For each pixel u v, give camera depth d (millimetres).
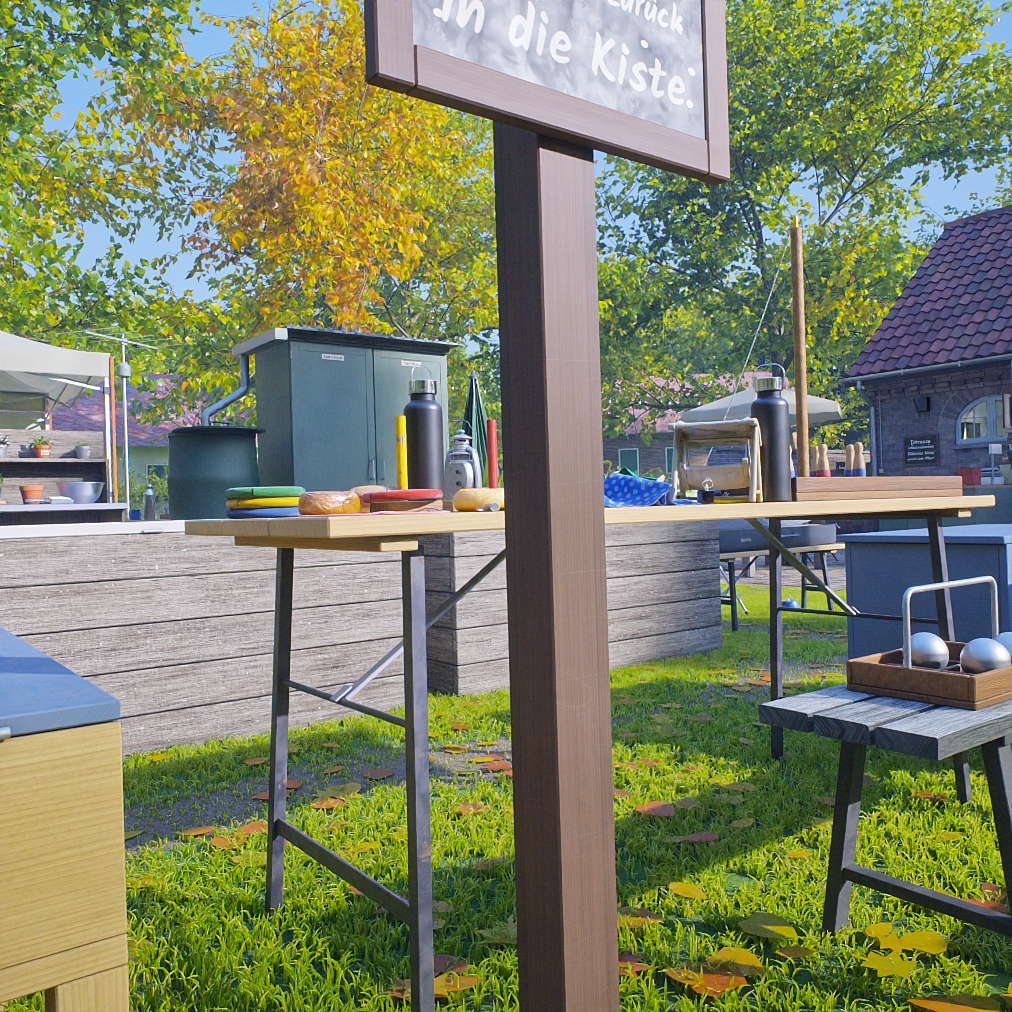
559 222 820
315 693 1533
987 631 2523
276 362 5887
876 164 30629
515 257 837
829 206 33952
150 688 2838
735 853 1892
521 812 849
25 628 2630
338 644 3253
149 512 6956
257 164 18563
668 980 1425
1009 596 2479
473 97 740
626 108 851
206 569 2951
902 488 2048
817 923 1601
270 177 19039
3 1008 1392
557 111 795
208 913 1662
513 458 847
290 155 18834
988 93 26508
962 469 10077
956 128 25875
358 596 3281
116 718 805
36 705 793
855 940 1535
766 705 1386
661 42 882
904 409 14680
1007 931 1301
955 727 1219
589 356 839
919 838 1919
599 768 836
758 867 1811
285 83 24113
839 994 1340
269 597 3078
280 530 1263
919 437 14462
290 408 5728
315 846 1525
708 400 33702
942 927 1566
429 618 1578
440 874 1866
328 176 18284
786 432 1773
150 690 2837
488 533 3637
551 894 816
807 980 1412
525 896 847
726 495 1956
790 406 13197
